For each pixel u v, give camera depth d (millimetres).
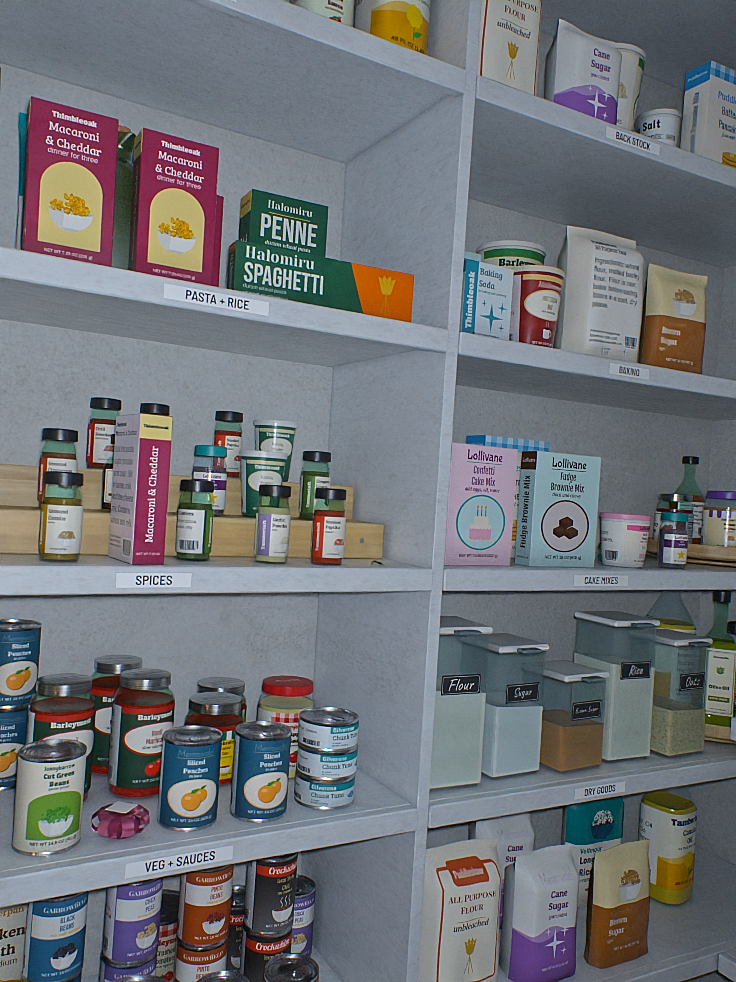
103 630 1312
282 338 1223
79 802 1004
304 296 1111
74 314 1145
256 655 1441
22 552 1030
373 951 1271
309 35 1055
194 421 1370
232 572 1032
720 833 1925
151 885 1175
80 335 1277
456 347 1189
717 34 1665
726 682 1616
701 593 1996
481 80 1186
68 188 960
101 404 1202
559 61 1392
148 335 1276
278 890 1259
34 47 1157
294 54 1123
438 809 1201
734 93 1555
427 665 1187
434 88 1166
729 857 1904
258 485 1218
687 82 1565
